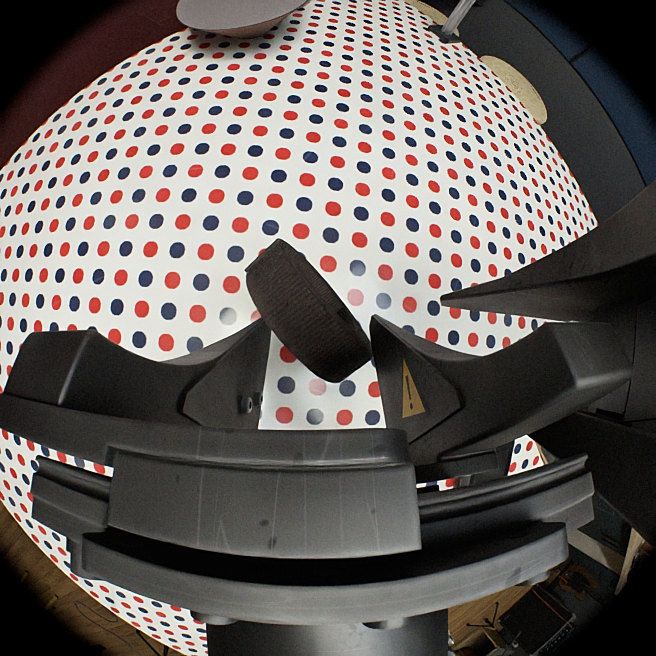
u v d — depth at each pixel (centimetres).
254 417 11.2
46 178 21.2
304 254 28.1
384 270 29.7
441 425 6.5
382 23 30.2
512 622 134.3
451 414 5.8
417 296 30.5
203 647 24.9
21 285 21.1
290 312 11.7
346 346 12.4
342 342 12.2
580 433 5.0
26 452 20.9
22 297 21.2
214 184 26.2
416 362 8.0
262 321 12.6
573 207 37.8
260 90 26.7
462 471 6.3
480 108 33.4
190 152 25.5
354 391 29.2
